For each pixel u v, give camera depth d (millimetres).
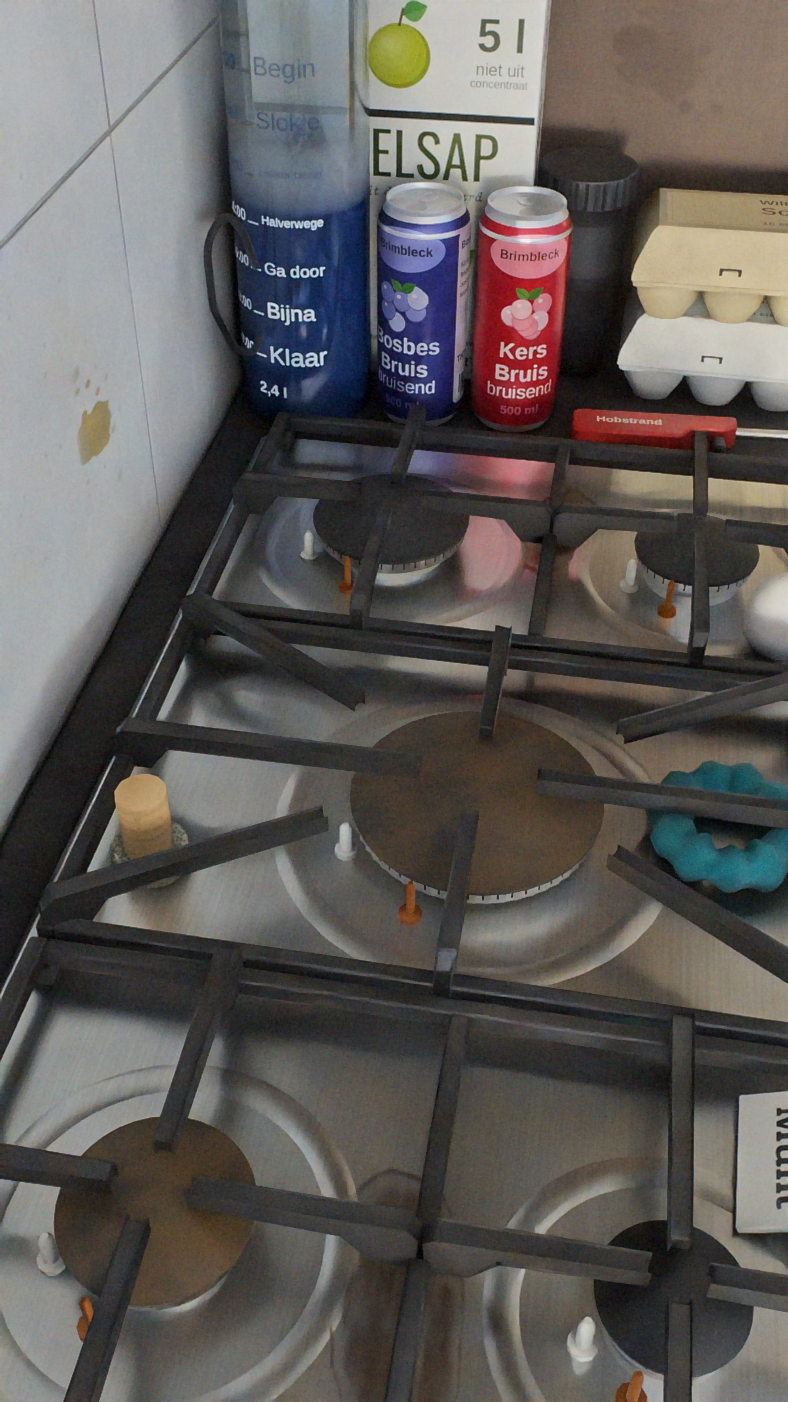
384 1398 477
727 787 710
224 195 982
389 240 942
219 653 822
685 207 1003
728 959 651
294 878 687
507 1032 600
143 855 675
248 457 1005
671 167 1094
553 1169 569
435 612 852
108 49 737
